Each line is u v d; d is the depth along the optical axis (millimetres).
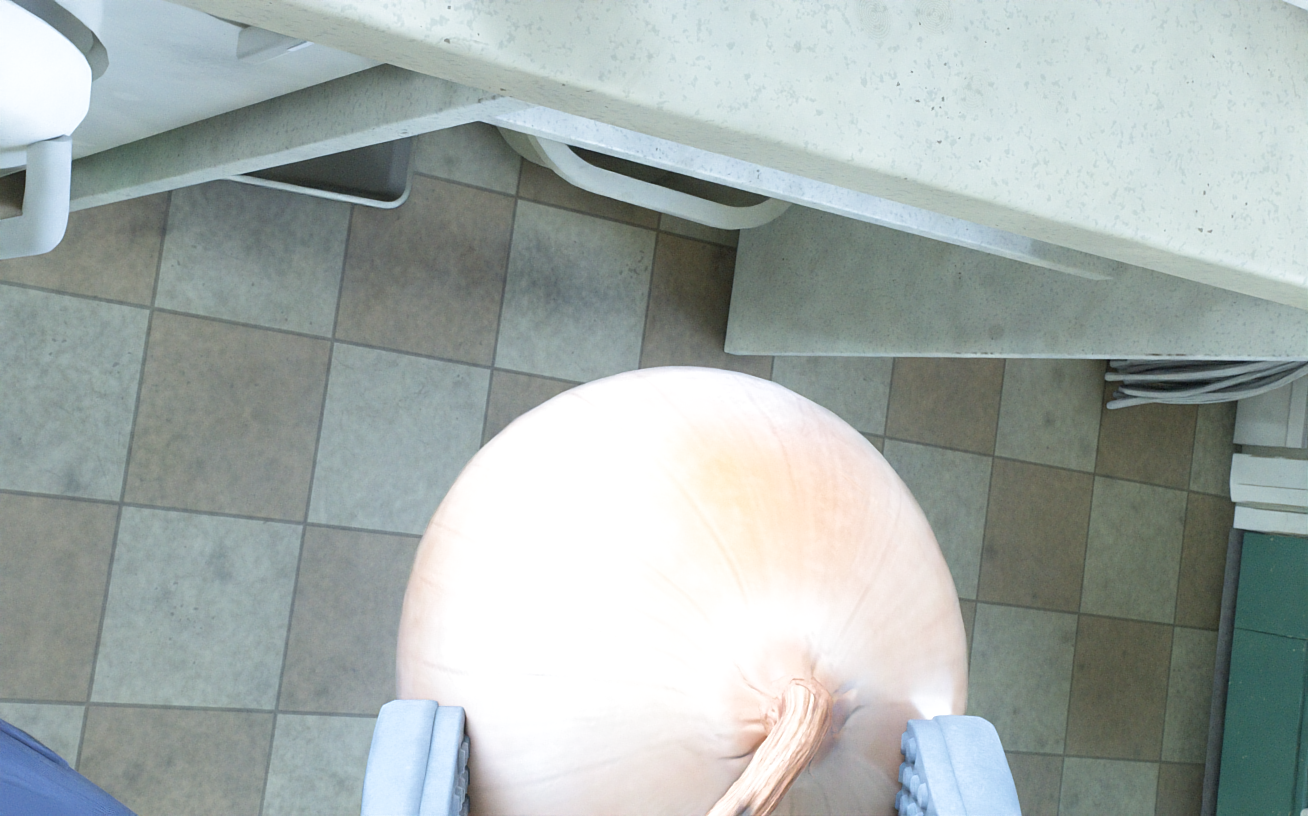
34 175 761
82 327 1316
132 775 1342
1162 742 1959
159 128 936
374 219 1442
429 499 1472
